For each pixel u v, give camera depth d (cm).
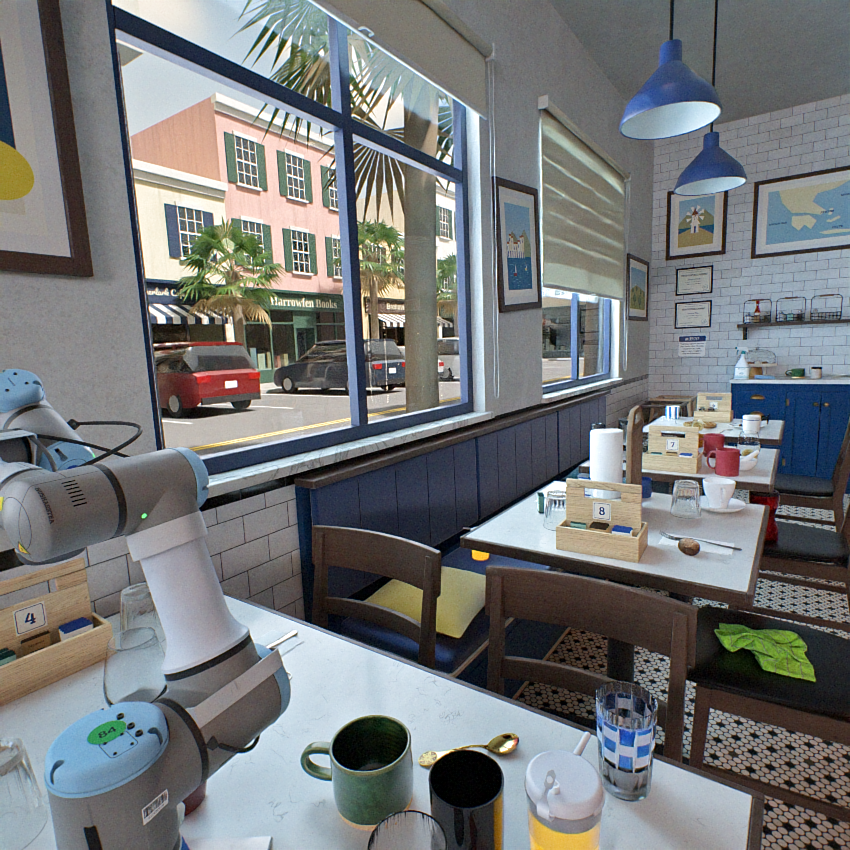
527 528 153.5
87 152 109.5
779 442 268.7
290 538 159.9
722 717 180.1
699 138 479.1
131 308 118.4
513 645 174.2
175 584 53.8
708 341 498.1
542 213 294.4
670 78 166.9
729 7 302.2
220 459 146.0
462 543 148.7
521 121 271.0
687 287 500.9
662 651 97.2
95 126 110.5
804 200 442.0
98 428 114.1
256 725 54.4
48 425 66.5
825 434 419.0
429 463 208.4
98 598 116.0
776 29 325.9
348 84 178.2
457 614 148.0
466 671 150.2
